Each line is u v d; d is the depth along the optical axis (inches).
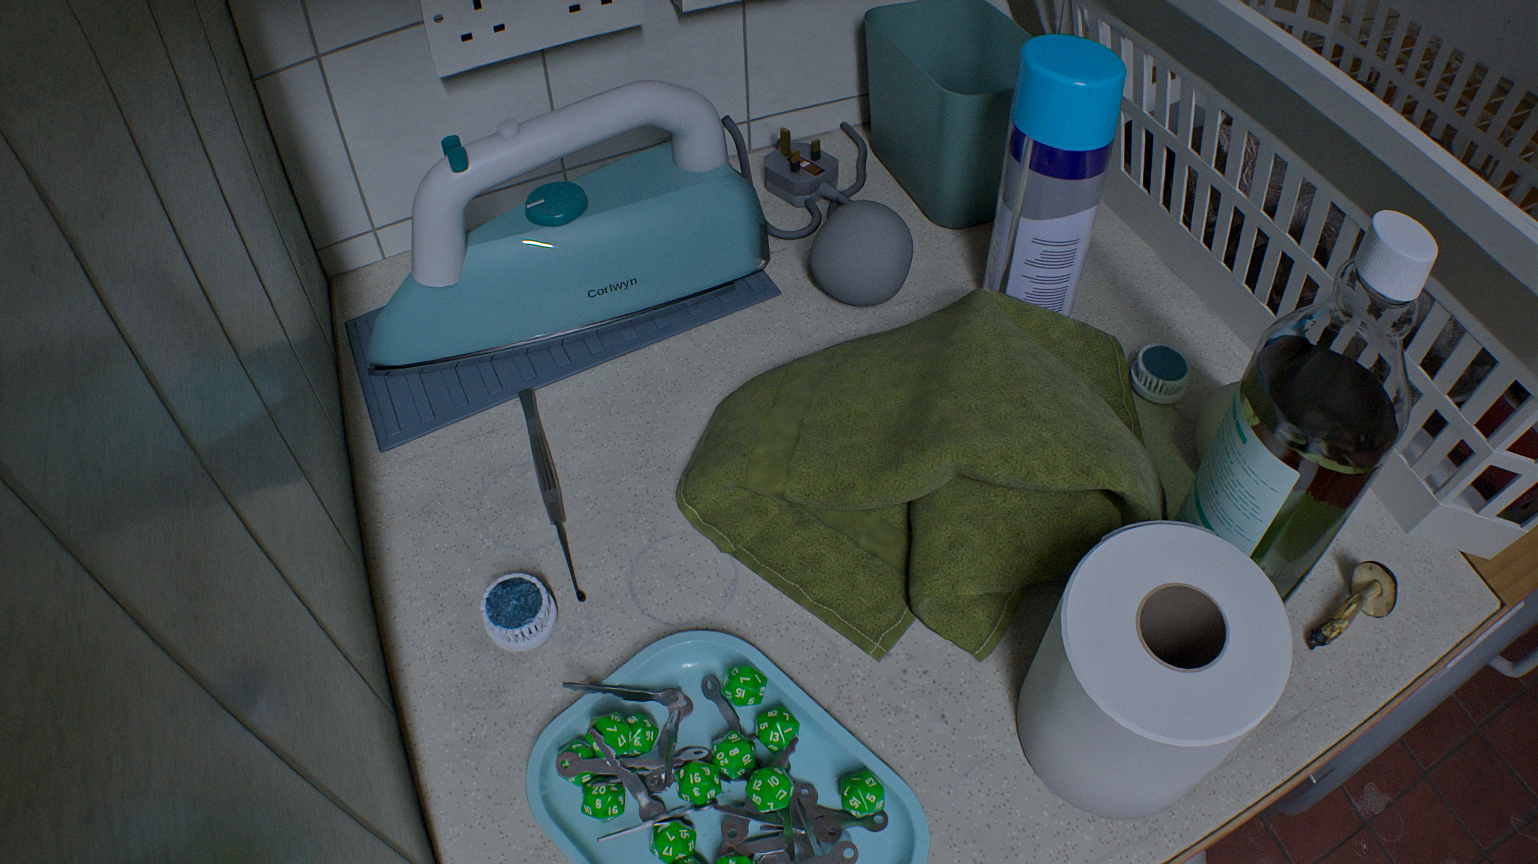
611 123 22.24
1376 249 12.23
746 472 20.41
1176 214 25.27
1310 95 17.22
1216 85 20.96
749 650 18.54
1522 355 14.79
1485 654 27.88
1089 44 20.21
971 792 17.02
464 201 21.58
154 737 7.54
